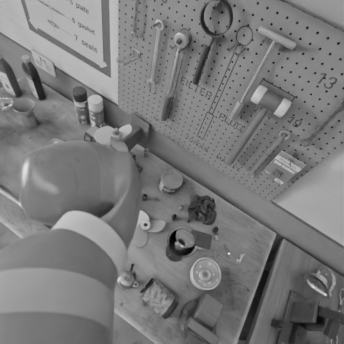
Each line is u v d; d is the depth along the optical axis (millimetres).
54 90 1335
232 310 891
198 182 1193
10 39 1222
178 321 836
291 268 1030
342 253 983
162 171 1164
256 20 564
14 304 165
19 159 1042
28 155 295
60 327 166
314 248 1058
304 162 760
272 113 666
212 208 1087
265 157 809
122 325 1531
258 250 1044
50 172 285
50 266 193
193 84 786
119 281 837
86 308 188
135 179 338
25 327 157
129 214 296
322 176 786
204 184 1177
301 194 887
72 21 908
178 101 871
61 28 966
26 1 967
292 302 936
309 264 1058
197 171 1136
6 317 158
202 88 777
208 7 600
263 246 1059
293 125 694
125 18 751
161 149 1171
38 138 1120
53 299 176
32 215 290
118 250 255
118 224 271
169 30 700
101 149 343
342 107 574
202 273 855
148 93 925
